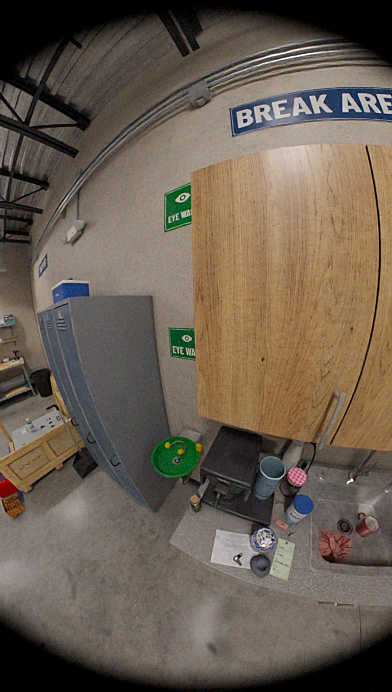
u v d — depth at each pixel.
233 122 0.342
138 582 0.428
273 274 0.277
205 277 0.342
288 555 0.276
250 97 0.252
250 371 0.359
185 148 0.476
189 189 0.552
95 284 1.069
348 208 0.170
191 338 0.788
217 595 0.385
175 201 0.600
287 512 0.412
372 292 0.197
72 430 1.391
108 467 0.998
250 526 0.409
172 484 1.217
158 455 0.834
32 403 2.220
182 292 0.737
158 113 0.380
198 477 1.200
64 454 1.247
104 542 0.643
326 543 0.318
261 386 0.357
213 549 0.335
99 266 0.991
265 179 0.215
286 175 0.195
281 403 0.344
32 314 2.731
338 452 0.581
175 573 0.520
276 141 0.328
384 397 0.223
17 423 1.622
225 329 0.358
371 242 0.171
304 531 0.344
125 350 0.702
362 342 0.229
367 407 0.246
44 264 1.698
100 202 0.821
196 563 0.595
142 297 0.760
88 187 0.841
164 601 0.336
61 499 0.868
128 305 0.685
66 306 0.456
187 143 0.461
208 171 0.252
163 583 0.447
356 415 0.262
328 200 0.181
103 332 0.583
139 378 0.805
